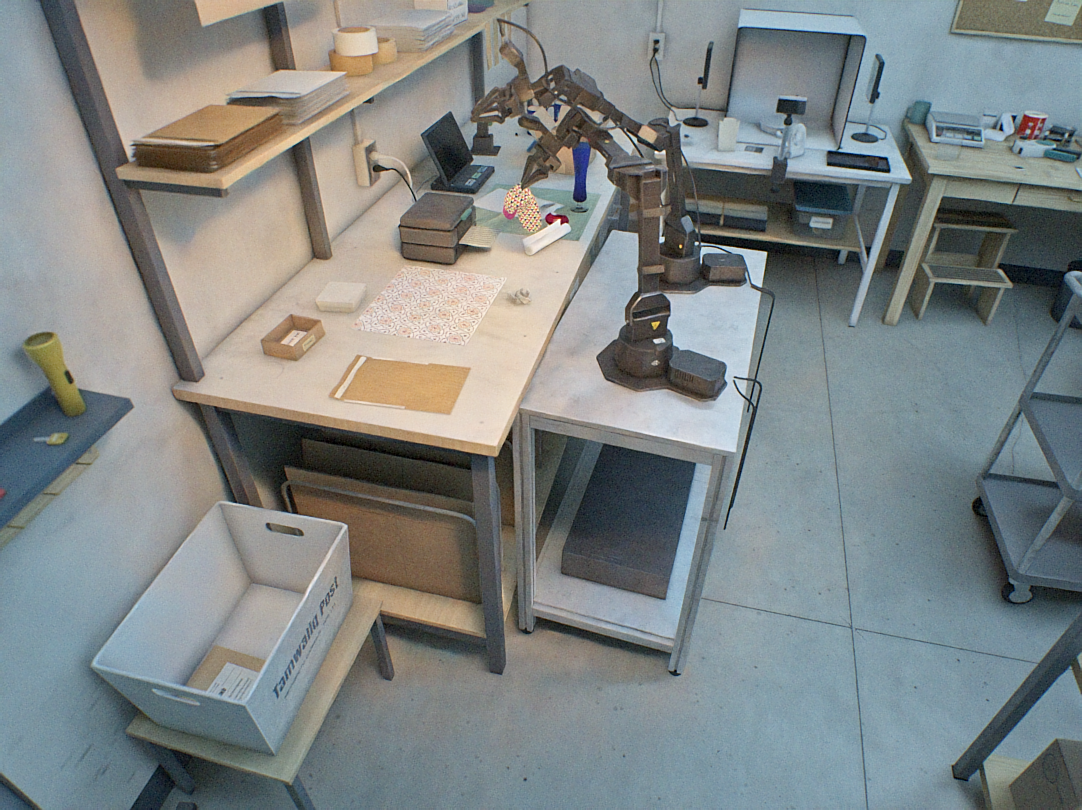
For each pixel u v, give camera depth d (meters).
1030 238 3.591
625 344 1.559
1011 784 1.595
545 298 1.790
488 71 3.124
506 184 2.392
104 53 1.192
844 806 1.667
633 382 1.567
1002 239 3.292
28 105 1.072
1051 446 1.919
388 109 2.261
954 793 1.687
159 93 1.329
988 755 1.623
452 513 1.662
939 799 1.676
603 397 1.538
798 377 3.047
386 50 1.766
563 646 2.014
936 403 2.909
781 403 2.903
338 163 2.017
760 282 1.950
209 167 1.175
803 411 2.862
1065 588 2.002
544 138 1.650
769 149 3.120
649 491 2.156
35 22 1.058
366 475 1.844
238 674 1.530
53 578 1.264
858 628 2.061
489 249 2.005
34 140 1.093
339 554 1.561
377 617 1.746
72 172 1.172
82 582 1.333
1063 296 3.366
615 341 1.695
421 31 1.861
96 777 1.438
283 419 1.516
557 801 1.679
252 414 1.531
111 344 1.318
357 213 2.175
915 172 3.543
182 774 1.626
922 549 2.296
